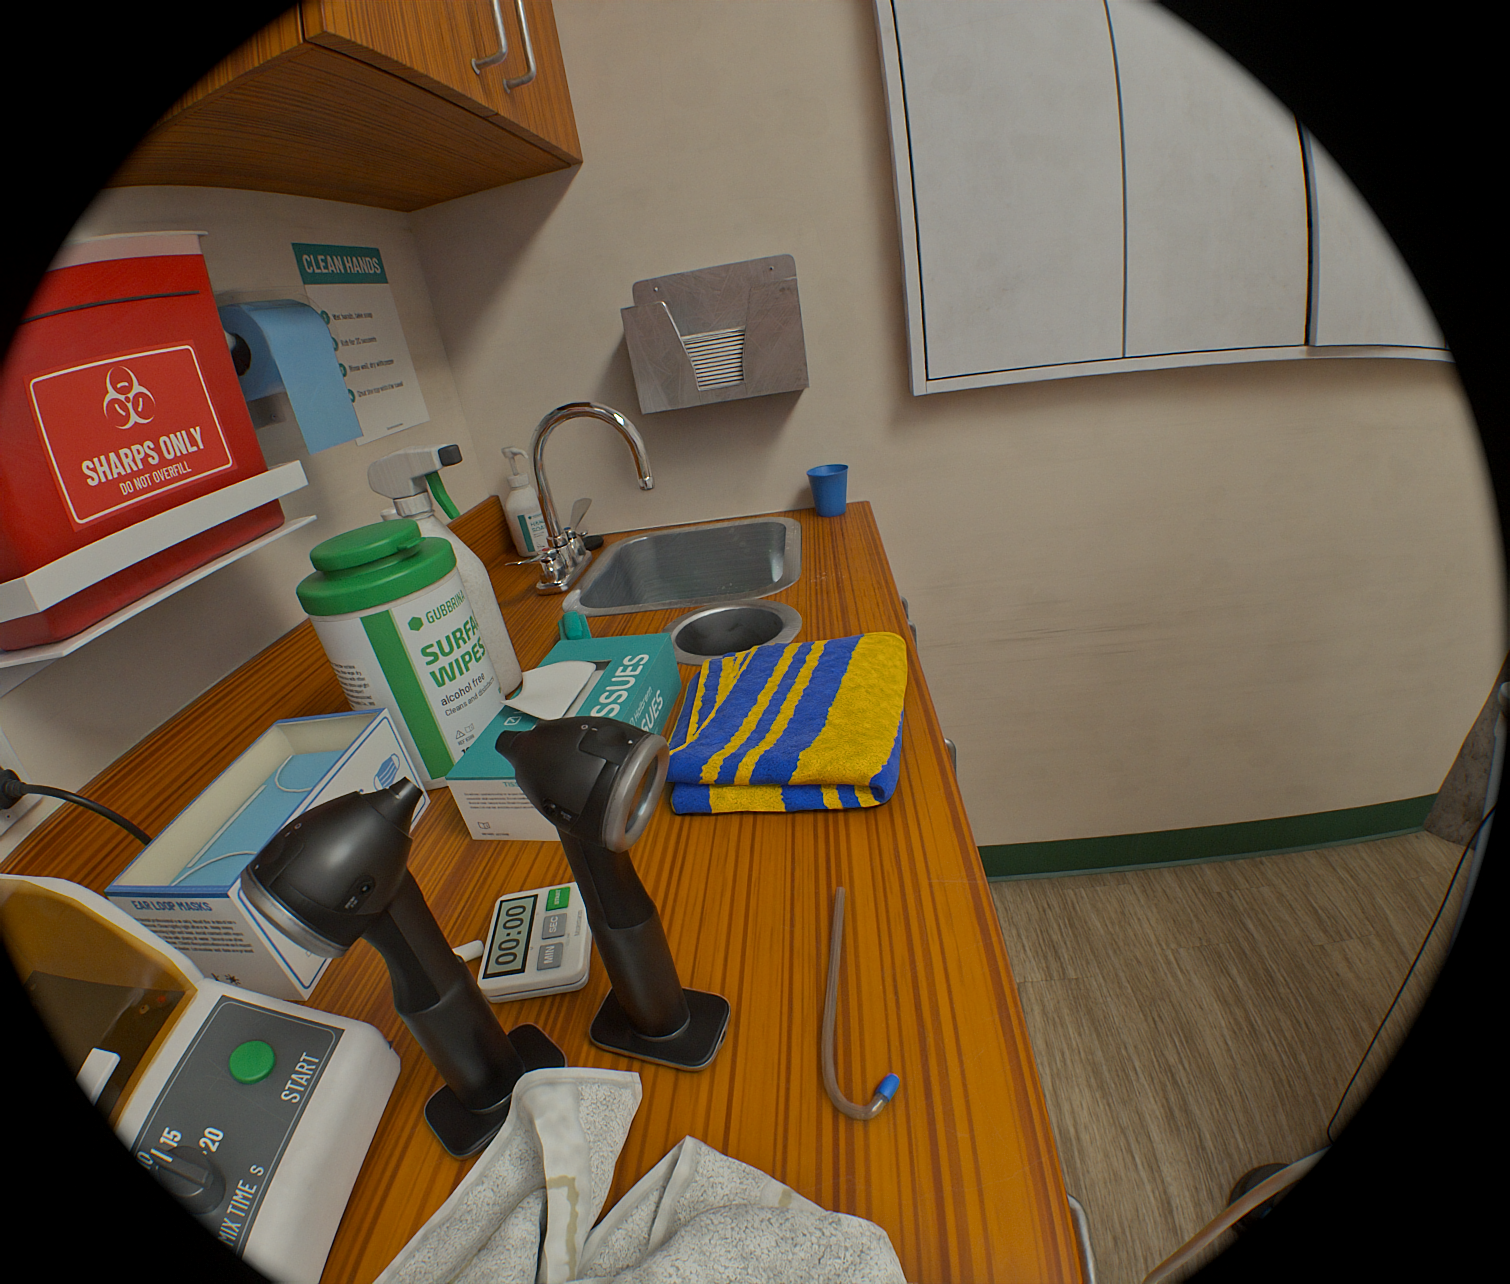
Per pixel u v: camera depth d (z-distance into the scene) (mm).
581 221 979
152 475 448
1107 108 794
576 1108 276
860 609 755
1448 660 1144
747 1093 303
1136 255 878
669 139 915
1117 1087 1045
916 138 844
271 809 463
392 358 941
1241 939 1233
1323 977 1110
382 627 503
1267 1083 974
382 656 512
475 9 602
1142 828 1407
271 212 706
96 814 463
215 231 625
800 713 530
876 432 1085
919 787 476
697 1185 254
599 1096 287
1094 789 1370
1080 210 861
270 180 658
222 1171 231
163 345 454
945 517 1139
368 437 879
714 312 1023
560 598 950
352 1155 274
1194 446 1036
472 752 502
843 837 445
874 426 1081
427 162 761
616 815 240
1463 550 1039
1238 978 1162
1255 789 1332
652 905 299
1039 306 928
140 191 519
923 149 850
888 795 453
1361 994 1051
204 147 499
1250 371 970
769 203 945
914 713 558
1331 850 1360
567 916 398
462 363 1097
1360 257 809
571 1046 339
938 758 501
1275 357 913
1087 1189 913
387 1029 361
